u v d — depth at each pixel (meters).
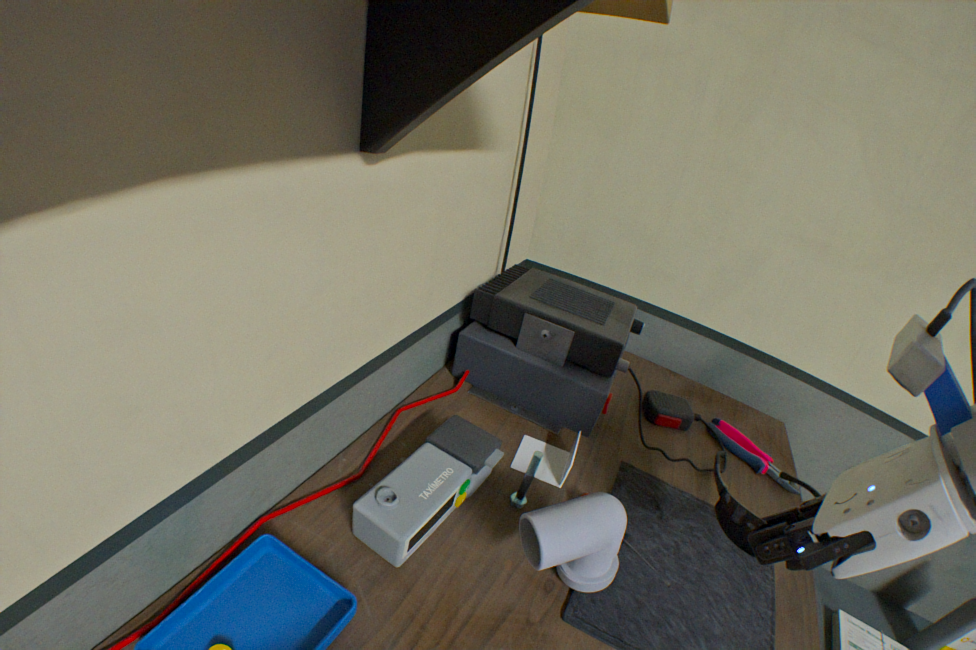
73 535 0.228
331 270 0.350
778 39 0.366
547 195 0.725
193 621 0.298
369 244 0.378
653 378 0.665
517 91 0.494
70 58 0.131
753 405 0.628
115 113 0.161
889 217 0.364
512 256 0.732
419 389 0.593
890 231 0.370
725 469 0.483
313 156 0.279
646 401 0.571
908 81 0.269
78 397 0.206
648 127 0.560
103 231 0.184
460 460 0.419
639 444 0.522
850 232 0.415
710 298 0.615
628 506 0.428
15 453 0.181
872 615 0.486
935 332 0.136
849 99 0.338
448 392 0.582
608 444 0.520
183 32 0.165
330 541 0.385
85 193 0.168
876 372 0.451
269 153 0.248
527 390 0.554
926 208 0.318
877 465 0.184
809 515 0.239
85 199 0.169
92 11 0.126
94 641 0.266
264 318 0.309
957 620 0.322
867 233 0.397
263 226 0.272
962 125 0.240
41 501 0.202
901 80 0.275
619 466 0.482
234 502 0.362
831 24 0.305
